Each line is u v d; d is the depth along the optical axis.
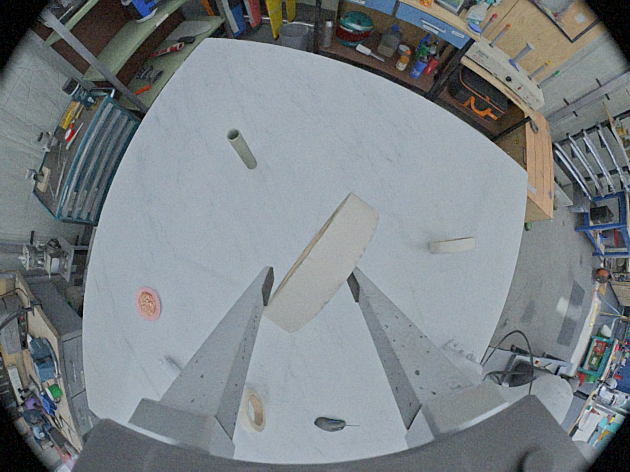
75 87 0.388
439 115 0.535
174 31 0.948
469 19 0.608
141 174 0.485
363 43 1.260
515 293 1.459
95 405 0.417
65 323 0.607
